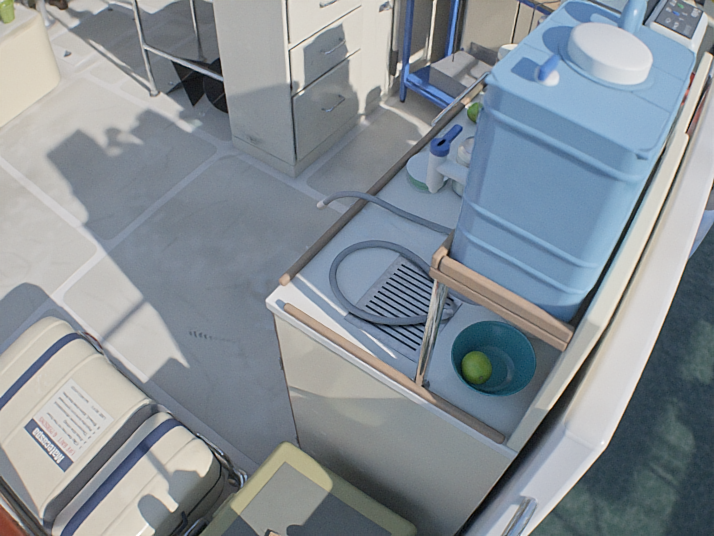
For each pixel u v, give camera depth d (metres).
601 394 0.739
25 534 1.075
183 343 2.000
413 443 1.101
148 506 1.301
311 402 1.284
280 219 2.341
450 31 2.688
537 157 0.511
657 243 0.899
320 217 2.353
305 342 1.071
